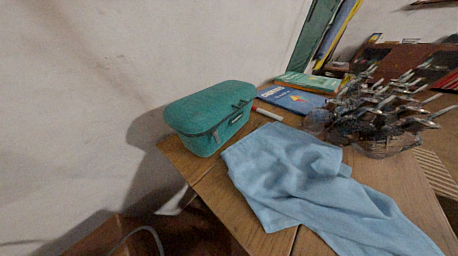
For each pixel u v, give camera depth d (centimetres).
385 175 19.5
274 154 22.7
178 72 23.9
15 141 13.5
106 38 14.6
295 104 37.8
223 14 24.8
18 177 15.1
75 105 15.6
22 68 11.6
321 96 42.6
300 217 14.6
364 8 203.9
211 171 20.5
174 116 15.2
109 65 16.0
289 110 36.4
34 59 11.8
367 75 35.2
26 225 18.2
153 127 26.1
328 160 19.9
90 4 12.6
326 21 96.4
